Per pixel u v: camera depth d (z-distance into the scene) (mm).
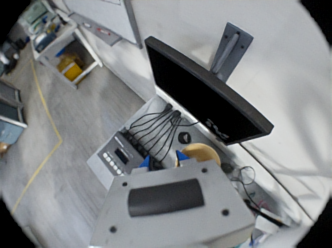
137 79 1062
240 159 494
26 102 1721
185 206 88
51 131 1505
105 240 68
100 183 1282
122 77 1543
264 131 185
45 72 1883
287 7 98
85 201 1222
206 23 234
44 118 1578
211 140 595
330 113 135
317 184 247
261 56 200
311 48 110
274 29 142
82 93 1642
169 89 370
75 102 1608
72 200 1225
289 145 290
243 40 198
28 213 1136
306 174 281
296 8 88
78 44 2007
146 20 363
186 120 650
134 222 83
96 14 532
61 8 1030
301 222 363
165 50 240
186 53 368
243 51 217
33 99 1718
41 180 1301
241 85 301
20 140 1502
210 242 63
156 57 276
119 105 1543
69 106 1597
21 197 1211
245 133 235
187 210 88
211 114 291
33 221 1100
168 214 87
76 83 1672
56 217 1149
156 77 372
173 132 636
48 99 1675
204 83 222
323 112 150
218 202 88
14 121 1290
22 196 1218
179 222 79
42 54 948
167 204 89
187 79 254
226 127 280
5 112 1220
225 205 84
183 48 359
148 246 64
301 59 137
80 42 1994
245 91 304
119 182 131
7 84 1484
